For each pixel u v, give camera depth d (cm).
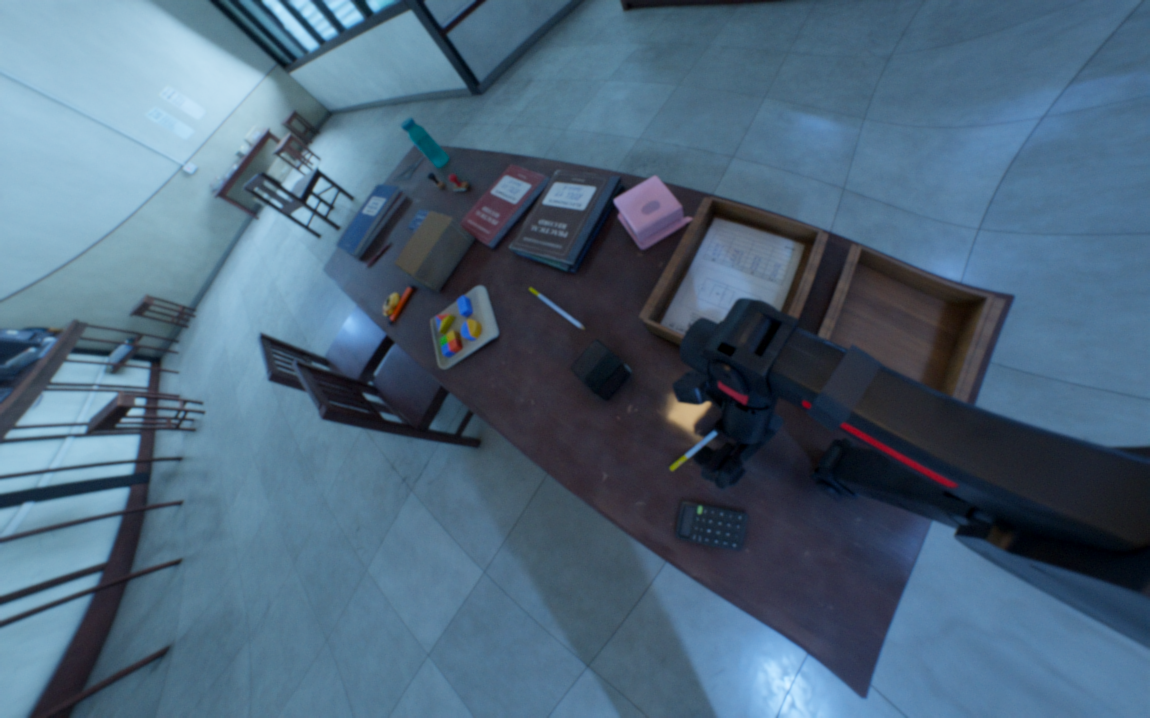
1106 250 96.9
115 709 196.6
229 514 233.7
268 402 260.4
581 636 116.4
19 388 302.4
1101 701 73.3
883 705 79.4
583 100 234.2
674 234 78.7
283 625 170.5
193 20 394.0
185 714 173.9
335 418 96.8
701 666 97.8
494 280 94.5
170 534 259.1
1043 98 119.7
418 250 95.1
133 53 378.7
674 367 68.1
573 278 84.8
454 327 92.3
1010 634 77.2
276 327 300.5
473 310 90.8
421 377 133.8
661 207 74.6
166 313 465.8
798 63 176.3
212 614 198.0
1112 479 13.9
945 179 120.9
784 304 63.2
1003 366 93.7
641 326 73.8
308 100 509.8
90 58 368.1
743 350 27.7
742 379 29.7
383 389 140.1
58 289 404.5
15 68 354.4
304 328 271.7
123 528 278.4
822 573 45.5
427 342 96.1
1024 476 14.7
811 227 61.3
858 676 39.2
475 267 99.3
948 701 76.9
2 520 267.5
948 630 79.7
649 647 106.6
